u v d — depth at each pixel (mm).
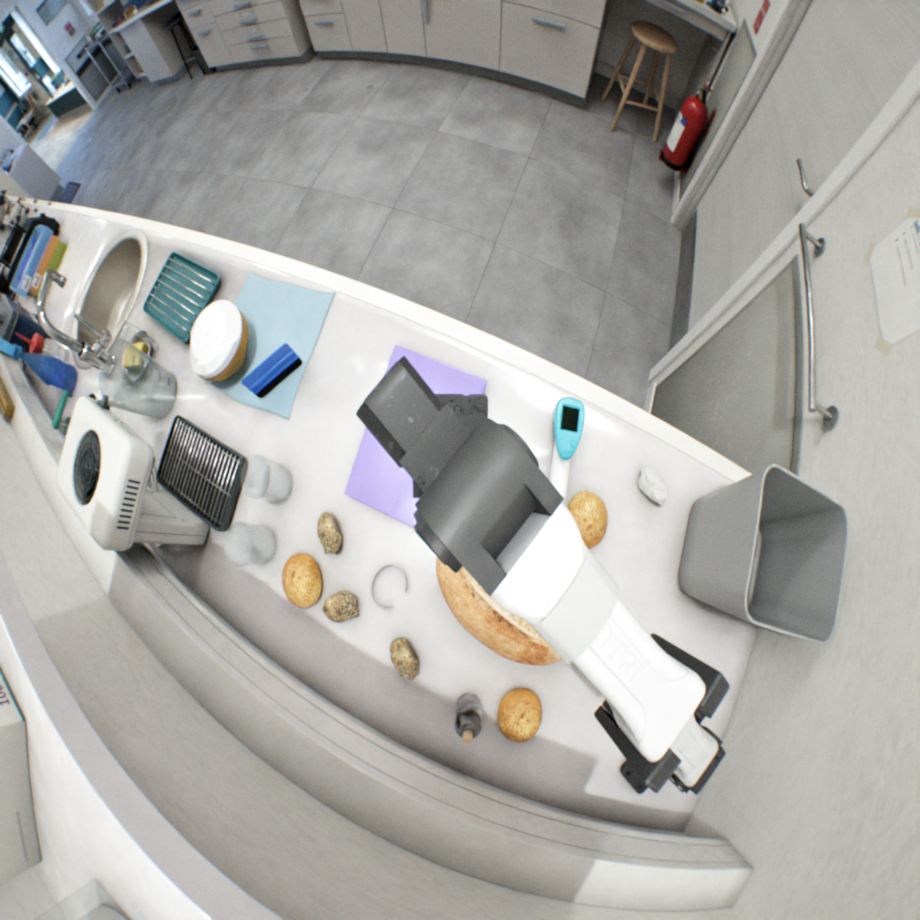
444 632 528
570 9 1325
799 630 356
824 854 161
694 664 226
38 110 3178
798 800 246
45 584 273
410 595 540
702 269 1303
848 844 137
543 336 1592
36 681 82
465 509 203
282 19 1753
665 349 1556
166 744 251
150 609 364
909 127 192
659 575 524
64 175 2467
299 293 648
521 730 460
